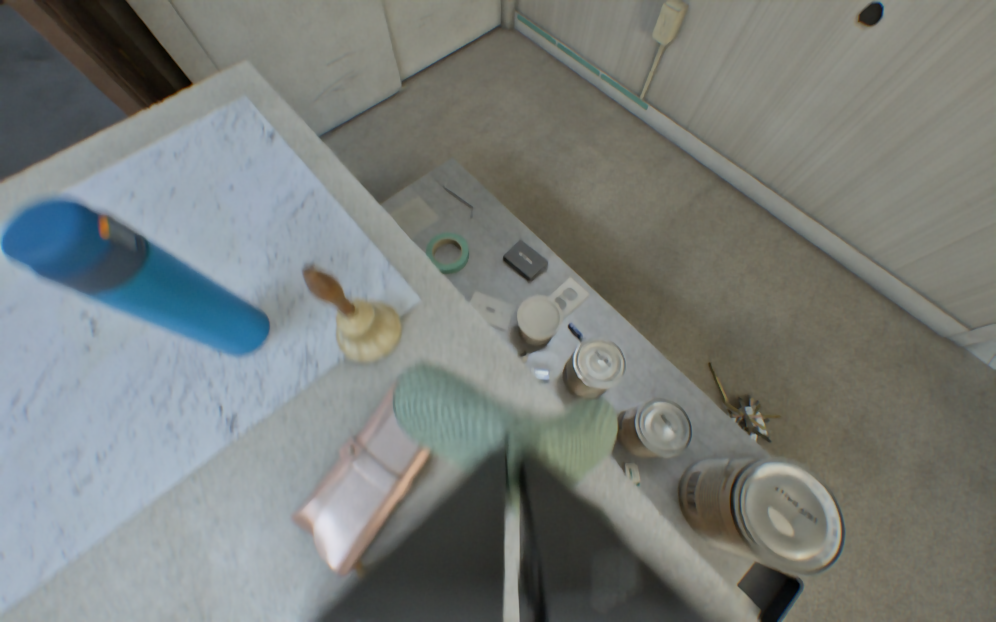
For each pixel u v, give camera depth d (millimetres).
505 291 933
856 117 1192
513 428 132
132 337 463
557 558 60
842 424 1278
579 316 905
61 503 396
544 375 836
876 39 1055
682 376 847
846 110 1200
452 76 1933
